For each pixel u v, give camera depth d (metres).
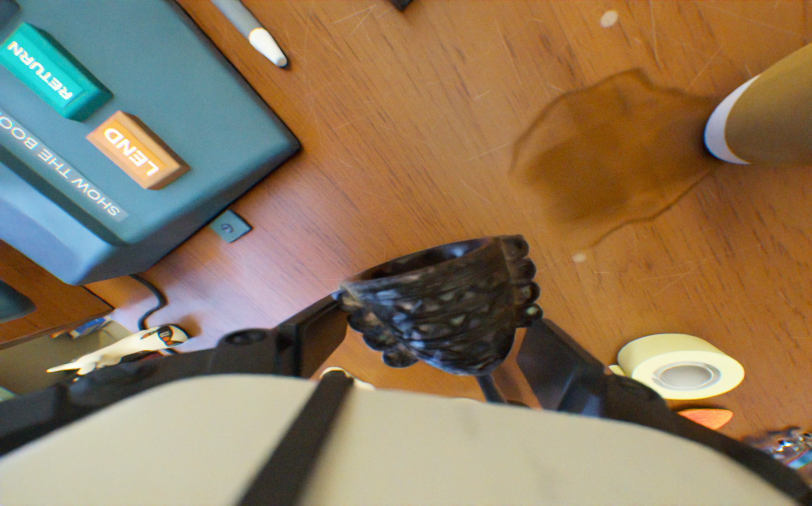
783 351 0.147
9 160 0.132
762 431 0.180
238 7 0.109
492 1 0.099
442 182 0.137
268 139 0.128
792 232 0.118
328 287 0.192
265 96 0.133
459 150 0.128
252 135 0.127
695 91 0.101
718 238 0.125
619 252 0.137
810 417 0.166
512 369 0.198
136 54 0.116
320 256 0.179
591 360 0.070
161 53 0.115
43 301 0.230
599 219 0.131
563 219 0.134
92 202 0.144
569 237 0.139
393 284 0.067
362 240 0.166
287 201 0.162
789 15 0.087
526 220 0.139
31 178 0.135
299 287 0.198
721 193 0.115
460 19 0.104
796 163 0.082
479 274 0.072
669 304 0.146
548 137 0.118
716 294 0.138
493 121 0.119
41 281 0.236
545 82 0.108
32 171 0.137
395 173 0.140
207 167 0.134
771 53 0.092
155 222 0.148
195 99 0.122
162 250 0.188
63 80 0.115
